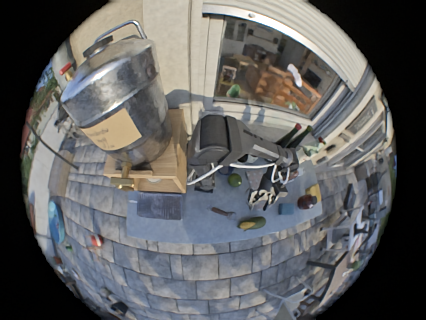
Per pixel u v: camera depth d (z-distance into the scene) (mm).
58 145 1297
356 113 291
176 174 326
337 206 1387
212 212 549
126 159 257
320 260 925
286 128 763
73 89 58
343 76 189
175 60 276
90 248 770
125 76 110
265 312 550
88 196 1194
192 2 98
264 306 648
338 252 874
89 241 880
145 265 956
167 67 296
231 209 561
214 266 1051
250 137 225
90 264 662
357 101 221
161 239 471
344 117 405
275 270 993
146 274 902
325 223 1256
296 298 413
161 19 125
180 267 1013
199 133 219
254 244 1185
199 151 203
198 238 491
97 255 813
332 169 1756
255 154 250
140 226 483
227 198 583
